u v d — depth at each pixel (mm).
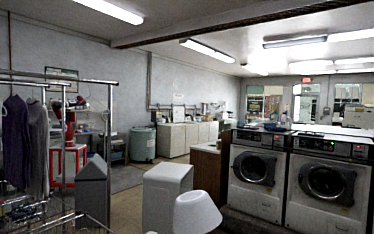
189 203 762
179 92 7324
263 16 3031
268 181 2370
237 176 2492
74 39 4443
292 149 2203
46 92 4103
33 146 1566
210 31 3773
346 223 1988
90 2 2930
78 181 2501
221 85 9667
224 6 3076
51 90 4165
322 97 9154
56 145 3430
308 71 8381
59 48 4229
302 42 4275
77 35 4470
